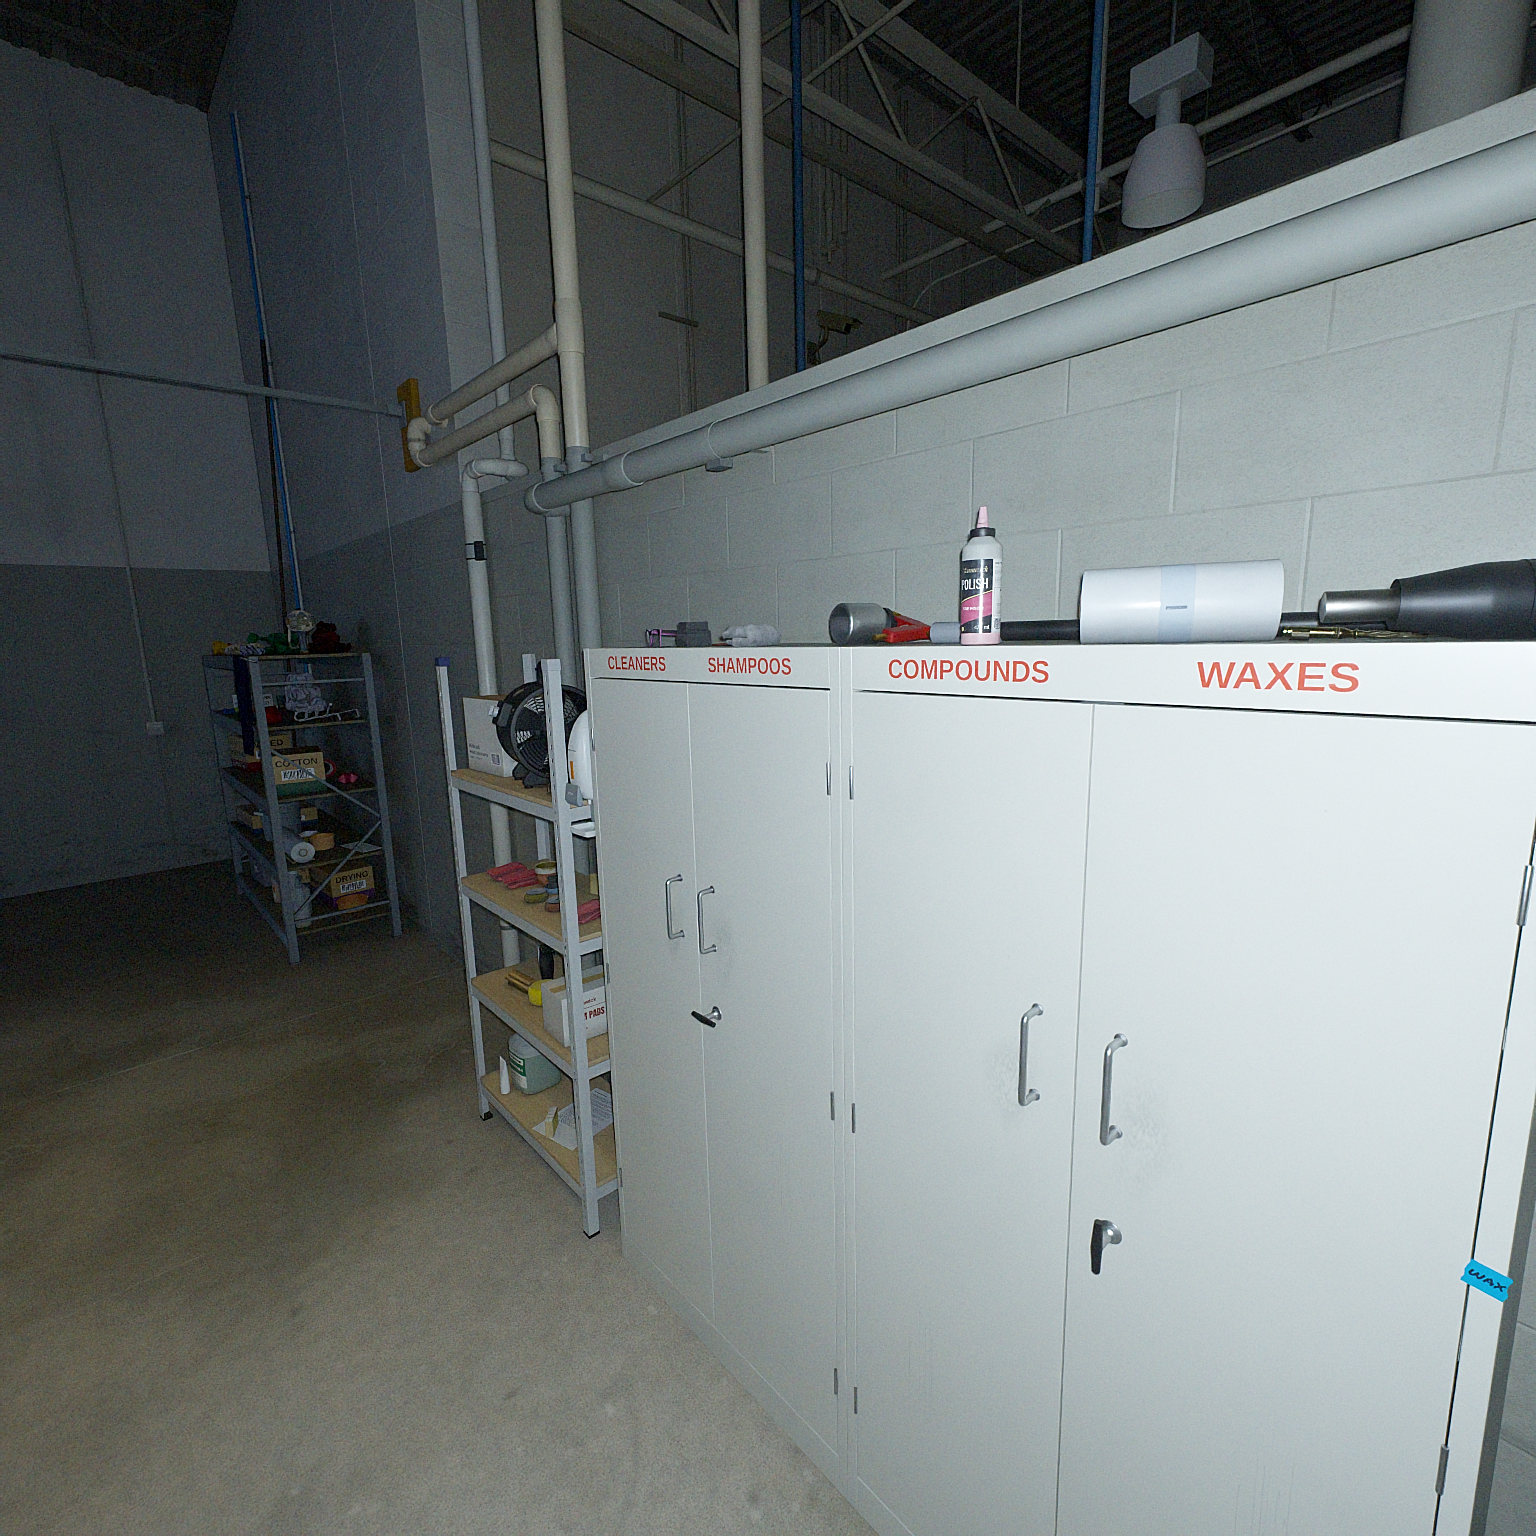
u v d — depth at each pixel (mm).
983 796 1196
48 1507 1740
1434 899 809
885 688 1311
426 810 4622
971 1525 1429
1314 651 857
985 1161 1290
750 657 1558
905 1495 1553
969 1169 1318
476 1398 1948
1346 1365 932
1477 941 789
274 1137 2997
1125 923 1057
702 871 1785
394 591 4512
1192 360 1311
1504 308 1037
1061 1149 1179
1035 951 1166
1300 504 1227
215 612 6664
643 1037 2096
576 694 2455
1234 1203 1001
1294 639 1026
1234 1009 968
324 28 4090
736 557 2242
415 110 3419
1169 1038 1034
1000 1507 1370
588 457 2641
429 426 3771
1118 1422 1172
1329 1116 908
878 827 1365
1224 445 1294
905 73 5353
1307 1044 914
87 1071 3509
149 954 4823
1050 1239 1216
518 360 2850
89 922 5420
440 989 4219
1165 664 973
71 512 6007
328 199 4420
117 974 4541
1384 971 849
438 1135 2977
